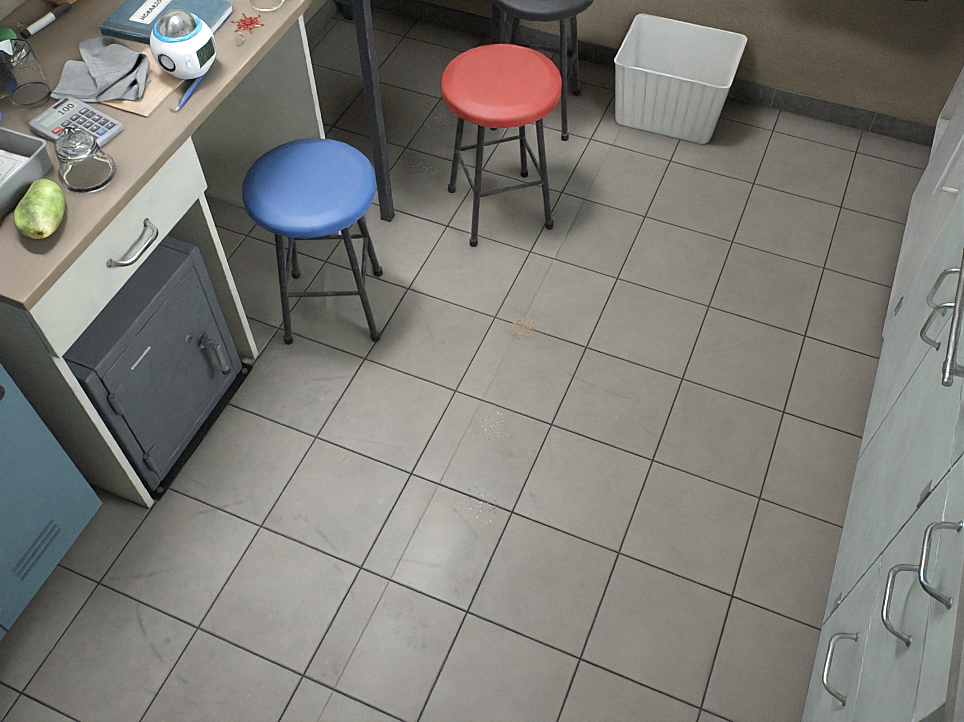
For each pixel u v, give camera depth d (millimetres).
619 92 2723
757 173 2702
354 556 2000
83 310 1620
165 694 1830
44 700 1825
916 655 1165
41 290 1497
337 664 1862
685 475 2110
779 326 2363
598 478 2108
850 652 1503
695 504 2066
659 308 2401
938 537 1242
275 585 1962
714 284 2448
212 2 1919
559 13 2439
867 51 2617
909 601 1274
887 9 2505
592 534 2026
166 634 1902
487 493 2087
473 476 2113
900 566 1268
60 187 1622
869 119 2769
